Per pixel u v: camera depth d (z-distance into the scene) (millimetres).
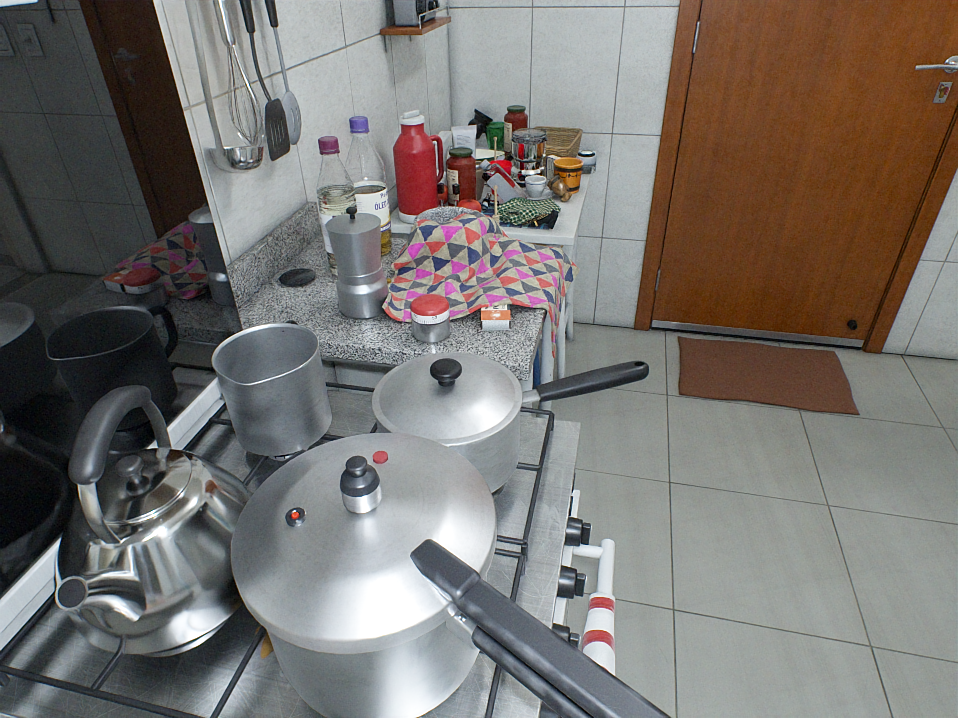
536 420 915
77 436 523
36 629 655
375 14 1581
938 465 1958
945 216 2153
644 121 2208
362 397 971
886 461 1978
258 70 1079
